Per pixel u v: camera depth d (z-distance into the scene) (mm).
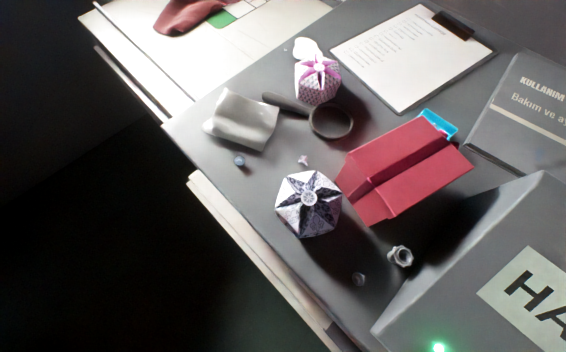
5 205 1438
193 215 1410
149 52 560
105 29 633
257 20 647
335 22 535
